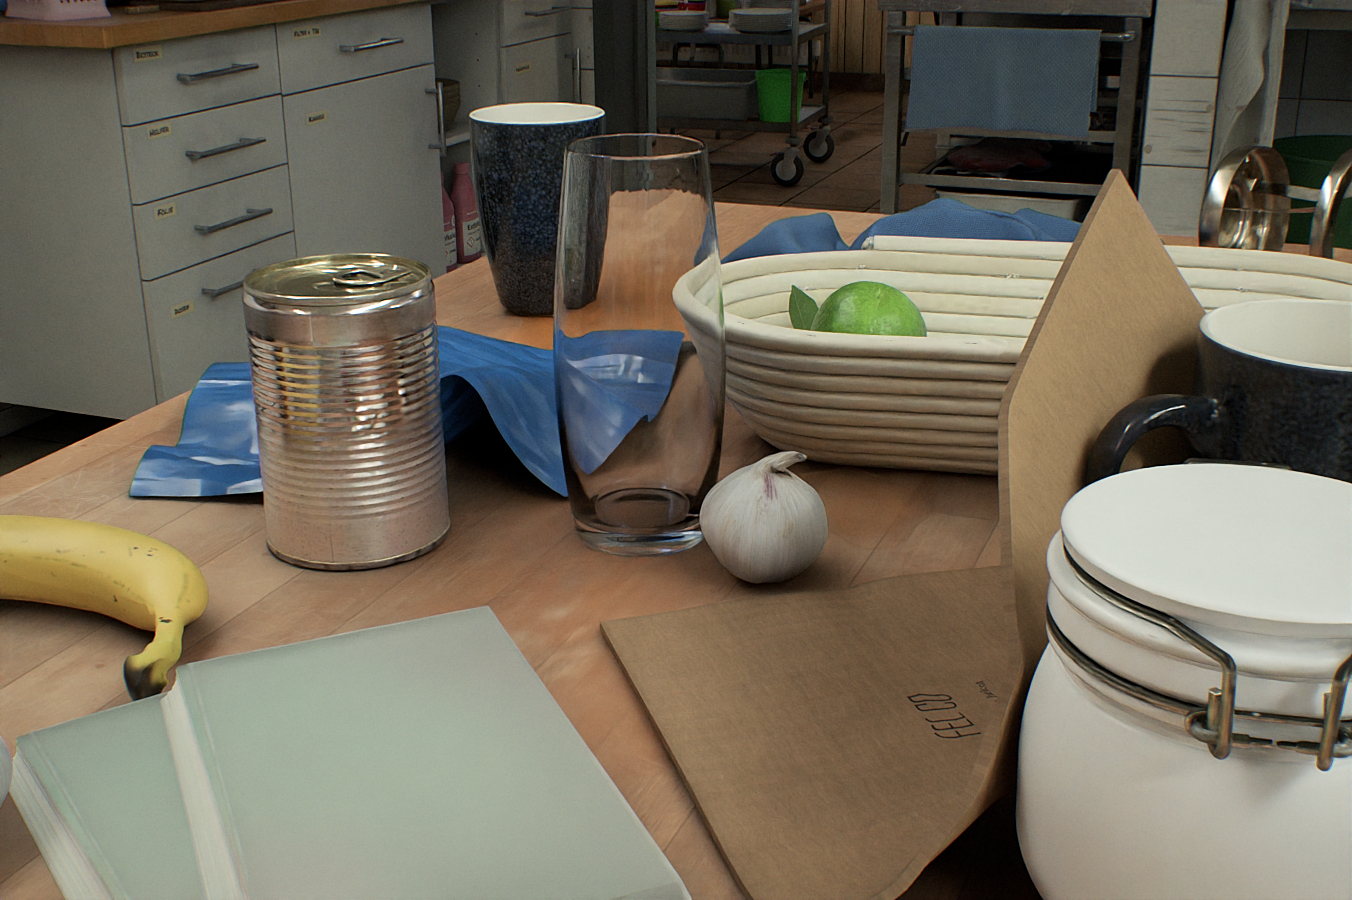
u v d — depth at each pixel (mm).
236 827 417
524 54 4065
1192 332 539
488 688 486
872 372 670
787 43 5709
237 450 745
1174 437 535
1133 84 2854
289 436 609
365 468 611
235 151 3026
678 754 486
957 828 398
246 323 611
